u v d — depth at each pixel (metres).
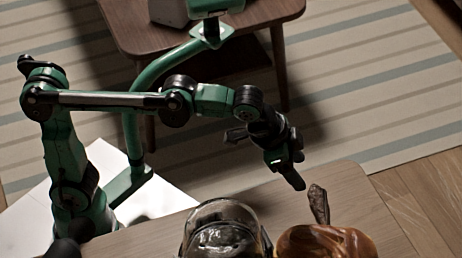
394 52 2.793
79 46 2.869
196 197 2.405
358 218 1.433
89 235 1.279
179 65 2.534
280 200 1.465
